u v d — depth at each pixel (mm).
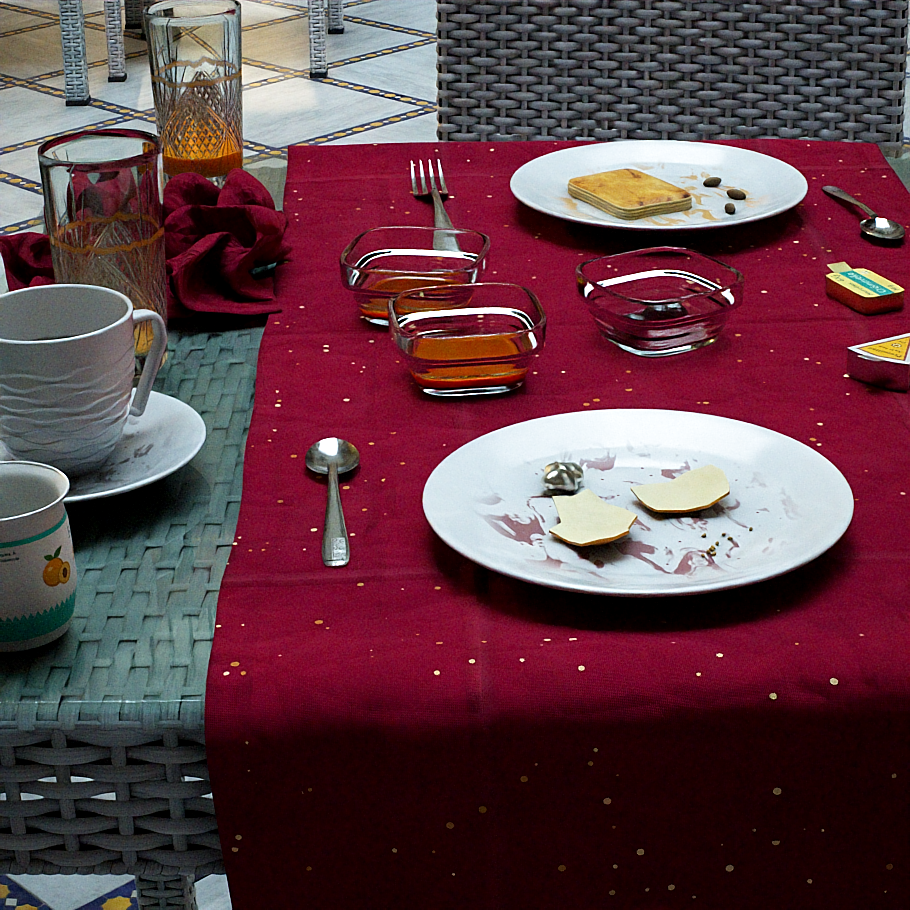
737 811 910
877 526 1029
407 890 921
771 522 1015
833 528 984
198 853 927
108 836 924
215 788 894
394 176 1559
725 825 913
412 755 890
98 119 4578
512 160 1584
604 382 1199
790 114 2114
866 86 2091
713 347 1244
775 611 953
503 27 2141
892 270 1359
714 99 2125
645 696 889
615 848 915
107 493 1037
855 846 918
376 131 4431
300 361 1235
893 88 2087
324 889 920
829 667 897
